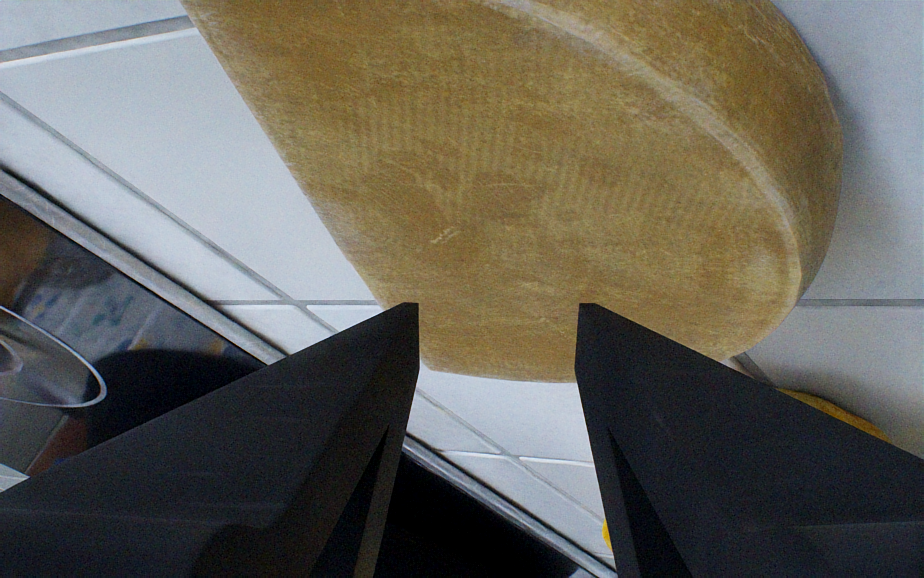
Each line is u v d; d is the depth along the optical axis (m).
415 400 0.344
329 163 0.171
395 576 0.442
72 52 0.219
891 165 0.182
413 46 0.140
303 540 0.088
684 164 0.149
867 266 0.210
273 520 0.080
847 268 0.213
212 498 0.083
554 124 0.148
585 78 0.138
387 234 0.187
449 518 0.439
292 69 0.151
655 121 0.143
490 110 0.149
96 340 0.358
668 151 0.148
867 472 0.088
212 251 0.286
